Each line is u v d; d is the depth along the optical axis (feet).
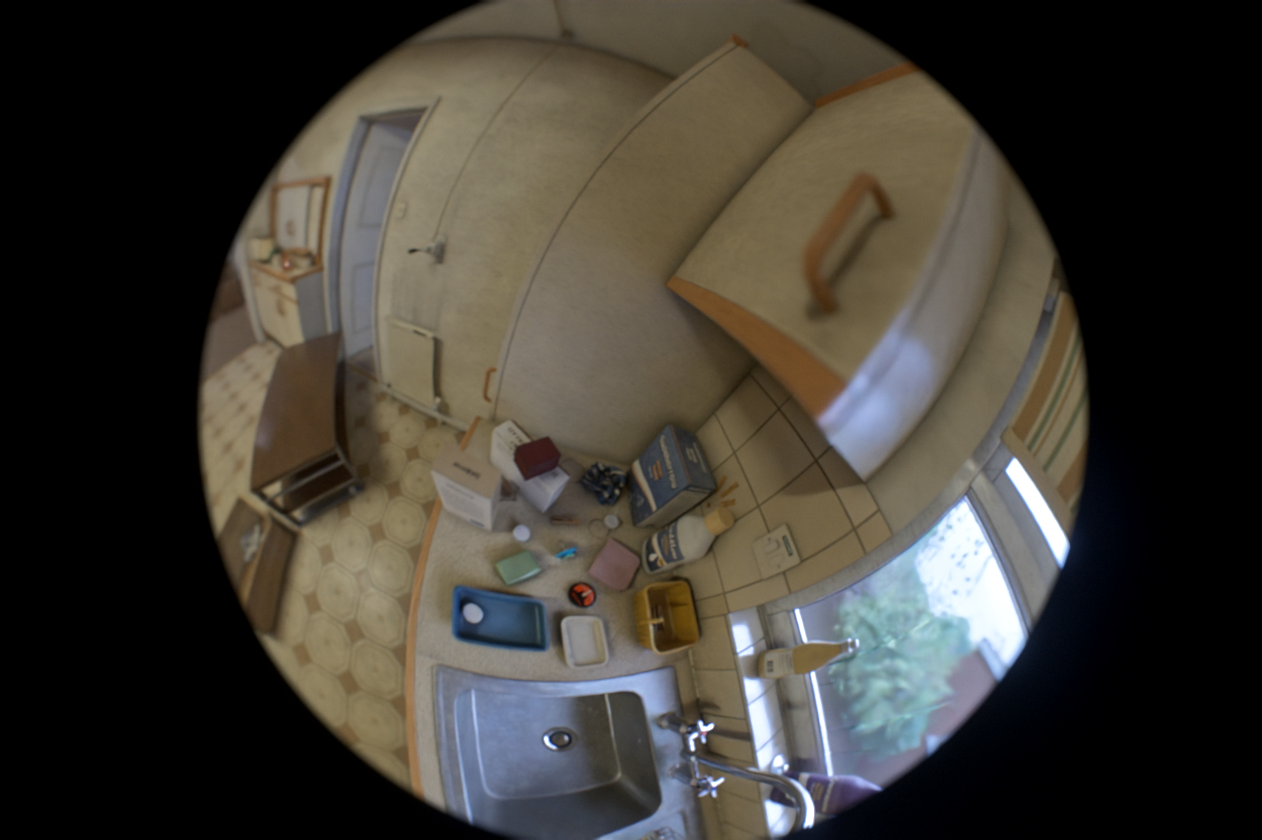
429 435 3.551
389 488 2.189
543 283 1.185
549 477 1.361
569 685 0.584
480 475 0.928
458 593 0.691
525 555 1.138
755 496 1.381
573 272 1.177
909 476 0.516
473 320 2.862
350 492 1.366
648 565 1.554
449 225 1.651
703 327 1.532
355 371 2.443
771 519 1.195
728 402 1.952
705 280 0.847
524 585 1.035
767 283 0.507
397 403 3.257
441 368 3.236
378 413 2.703
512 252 2.335
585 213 0.929
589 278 1.221
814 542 0.873
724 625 1.033
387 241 1.193
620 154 0.668
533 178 1.605
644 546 1.719
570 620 0.984
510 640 0.676
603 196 0.867
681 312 1.445
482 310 2.801
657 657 0.978
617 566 1.457
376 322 2.034
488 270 2.407
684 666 0.954
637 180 0.812
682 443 1.836
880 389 0.276
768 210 0.554
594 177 0.766
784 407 1.411
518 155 1.240
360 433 2.103
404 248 1.494
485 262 2.306
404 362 2.704
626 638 1.045
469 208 1.600
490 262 2.333
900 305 0.169
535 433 1.988
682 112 0.424
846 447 0.389
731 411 1.884
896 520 0.505
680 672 0.899
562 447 2.116
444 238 1.751
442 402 3.723
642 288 1.310
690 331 1.545
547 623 0.905
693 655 1.033
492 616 0.739
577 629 0.958
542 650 0.674
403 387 3.023
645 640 0.994
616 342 1.540
